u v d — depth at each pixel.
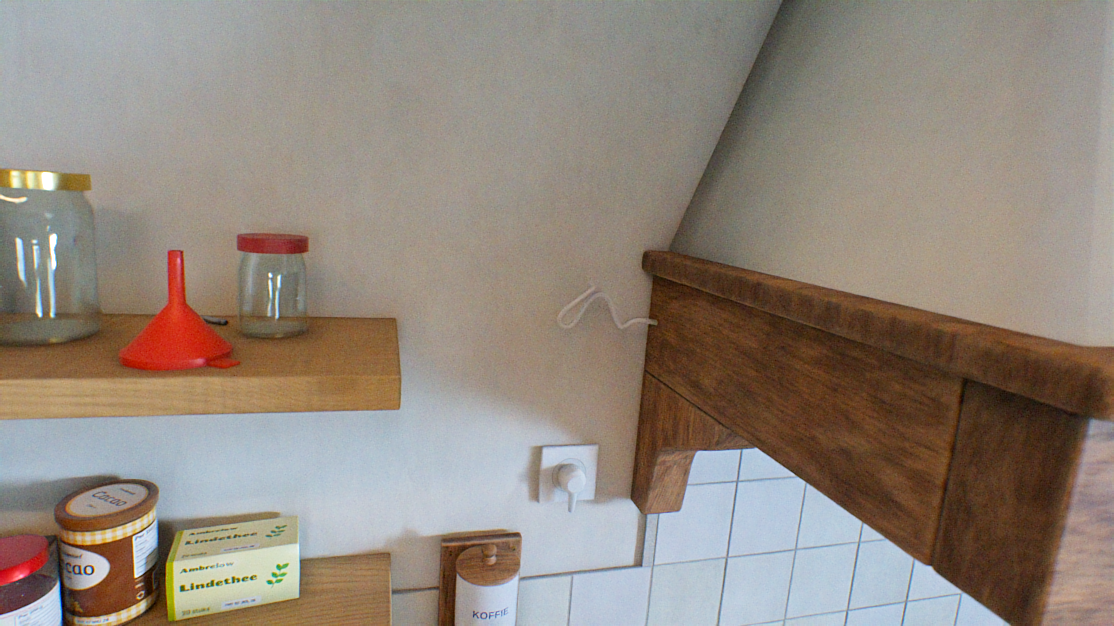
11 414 0.437
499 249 0.761
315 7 0.655
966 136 0.456
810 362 0.516
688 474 0.826
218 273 0.676
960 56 0.492
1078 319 0.341
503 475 0.819
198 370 0.485
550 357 0.807
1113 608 0.350
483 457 0.806
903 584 1.059
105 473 0.681
